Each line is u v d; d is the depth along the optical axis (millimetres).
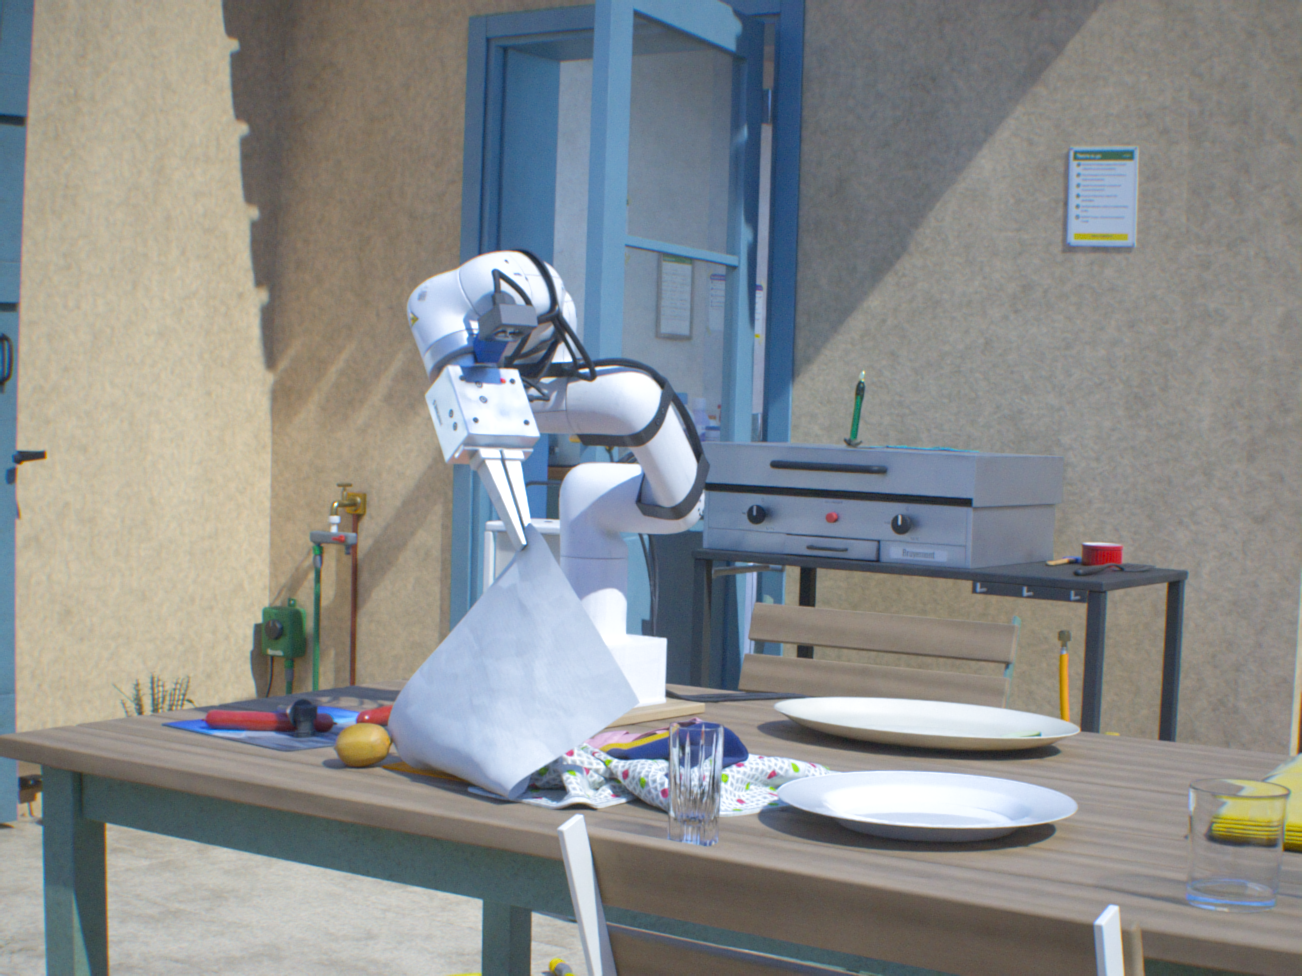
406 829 1904
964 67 4802
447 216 5645
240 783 2012
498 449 2036
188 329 5729
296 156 5920
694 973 1399
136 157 5487
